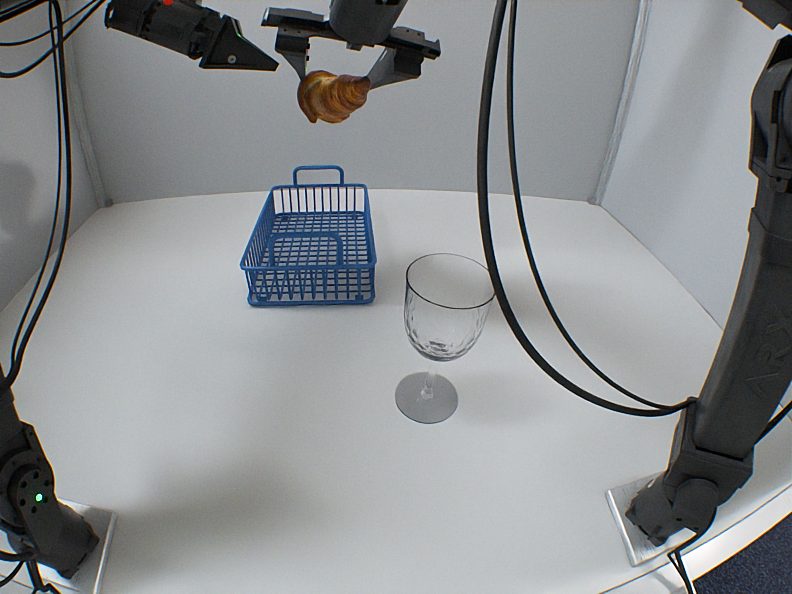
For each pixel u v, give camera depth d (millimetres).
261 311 496
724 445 169
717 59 424
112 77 587
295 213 716
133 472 288
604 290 578
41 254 552
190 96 656
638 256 688
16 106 418
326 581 238
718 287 515
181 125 693
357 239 659
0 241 432
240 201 776
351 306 515
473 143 793
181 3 262
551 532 272
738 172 442
